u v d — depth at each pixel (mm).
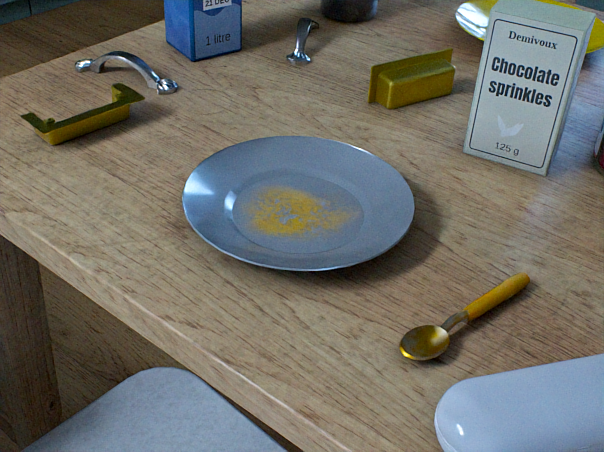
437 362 543
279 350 544
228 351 541
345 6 1018
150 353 1549
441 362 543
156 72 886
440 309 587
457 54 969
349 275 614
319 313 577
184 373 911
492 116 740
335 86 880
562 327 578
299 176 717
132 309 582
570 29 664
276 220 659
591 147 798
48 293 1674
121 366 1517
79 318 1618
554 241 664
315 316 574
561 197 720
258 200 682
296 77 894
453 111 846
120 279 596
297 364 535
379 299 593
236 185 692
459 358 547
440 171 746
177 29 915
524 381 479
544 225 683
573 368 491
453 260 636
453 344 558
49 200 675
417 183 727
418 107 850
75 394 1455
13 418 1022
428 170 746
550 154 733
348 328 566
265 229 649
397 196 675
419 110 844
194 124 794
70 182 699
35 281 895
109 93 839
